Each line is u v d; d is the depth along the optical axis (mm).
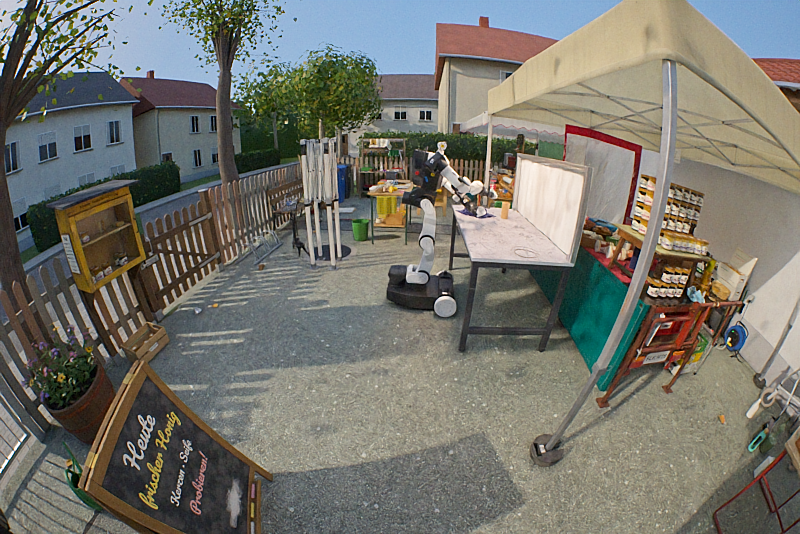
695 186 2287
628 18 504
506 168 6717
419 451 1330
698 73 387
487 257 1758
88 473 269
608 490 892
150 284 2127
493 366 1932
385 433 1443
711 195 1996
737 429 742
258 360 1939
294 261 3636
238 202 3645
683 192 1066
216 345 2039
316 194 3309
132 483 385
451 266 3395
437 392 1733
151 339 1763
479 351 2092
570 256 1679
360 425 1491
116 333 1674
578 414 1430
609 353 870
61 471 517
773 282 1002
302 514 946
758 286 1236
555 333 2236
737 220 1573
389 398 1690
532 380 1768
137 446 488
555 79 1233
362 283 3107
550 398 1595
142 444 513
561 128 3325
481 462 1237
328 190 3007
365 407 1618
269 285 3025
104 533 389
